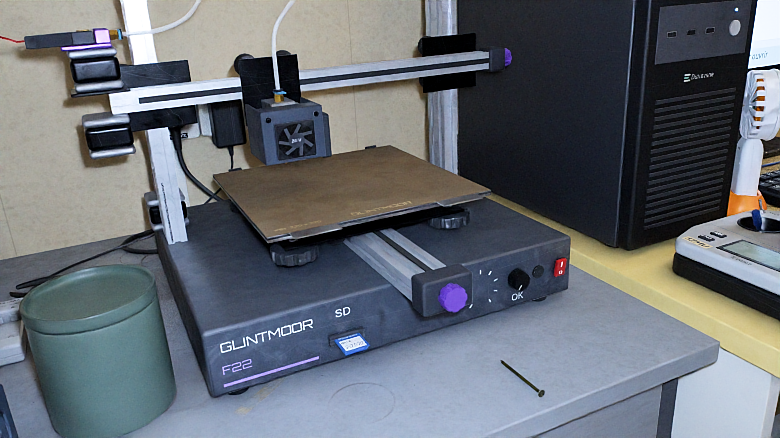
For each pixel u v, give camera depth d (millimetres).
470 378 558
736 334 612
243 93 645
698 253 682
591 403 535
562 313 657
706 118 755
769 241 689
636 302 671
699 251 682
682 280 713
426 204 616
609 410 585
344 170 739
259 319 526
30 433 517
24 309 483
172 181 672
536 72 853
